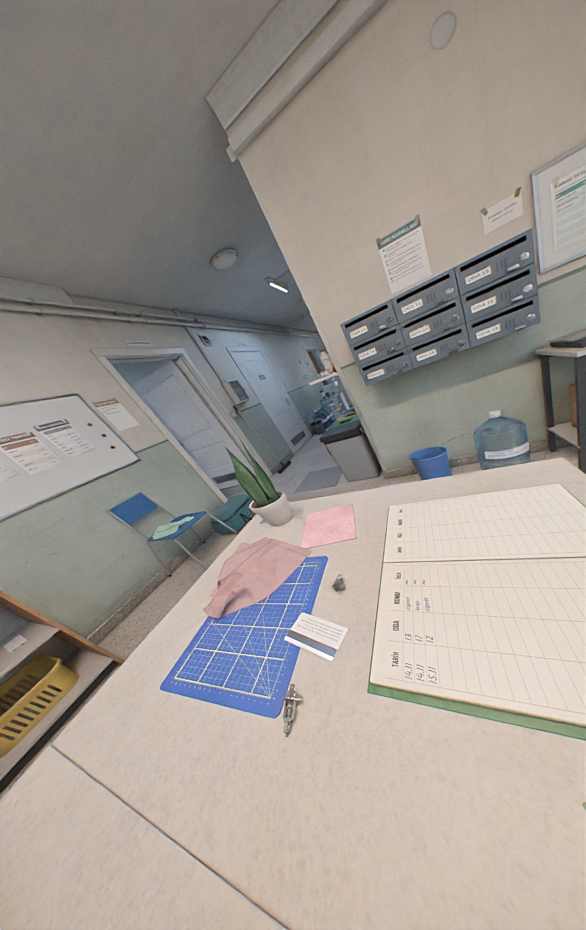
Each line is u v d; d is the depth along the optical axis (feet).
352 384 6.201
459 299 4.118
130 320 8.097
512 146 3.599
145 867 0.769
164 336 9.273
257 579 1.773
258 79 3.823
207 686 1.222
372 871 0.624
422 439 6.545
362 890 0.606
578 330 4.536
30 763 3.566
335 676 1.058
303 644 1.232
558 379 5.033
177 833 0.810
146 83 3.539
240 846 0.737
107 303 7.774
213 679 1.244
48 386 5.981
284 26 3.460
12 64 2.949
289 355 18.360
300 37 3.528
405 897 0.579
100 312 7.514
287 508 2.454
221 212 6.245
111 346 7.514
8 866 0.891
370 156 4.006
